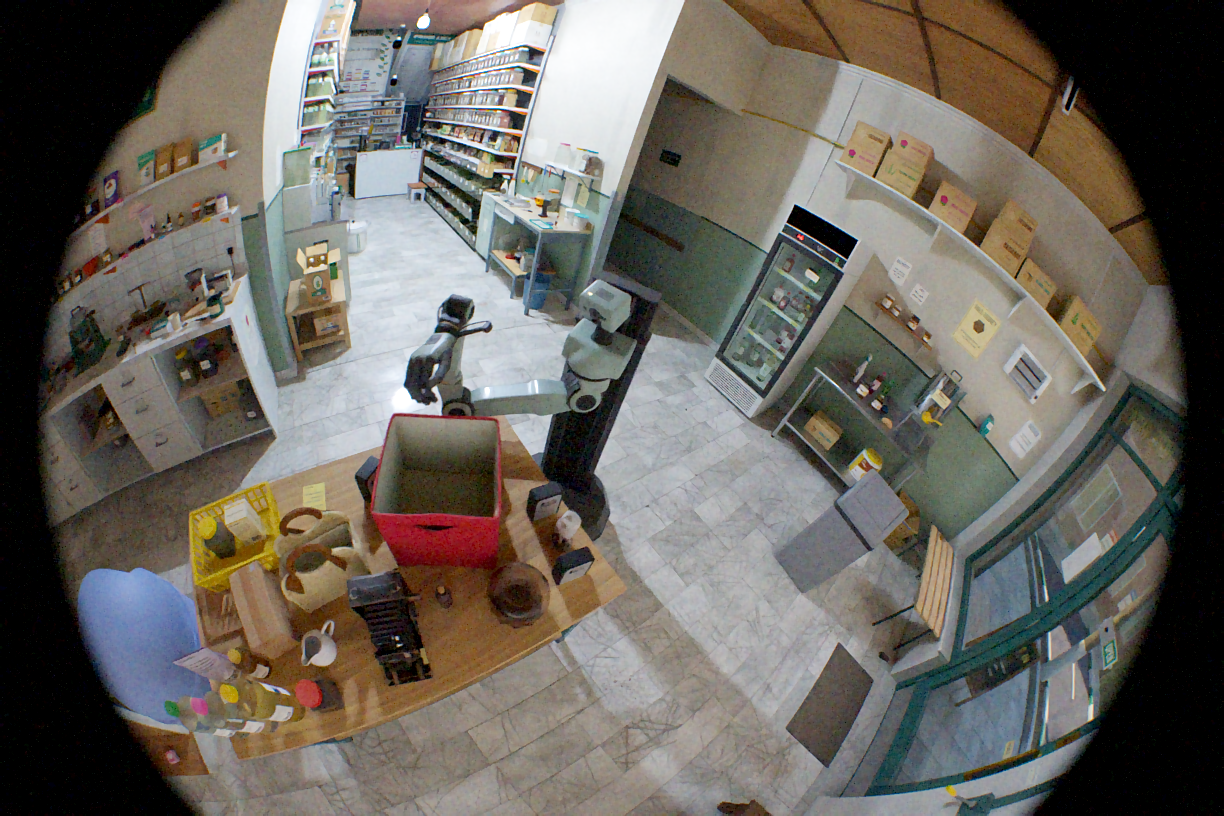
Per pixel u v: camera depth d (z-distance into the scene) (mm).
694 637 1622
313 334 2134
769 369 2917
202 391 1080
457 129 4240
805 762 1147
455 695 1133
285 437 1637
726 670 1516
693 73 2021
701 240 3543
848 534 1655
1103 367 833
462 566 829
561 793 934
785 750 1204
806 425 2869
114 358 510
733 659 1567
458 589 795
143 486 878
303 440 1680
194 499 1091
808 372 3100
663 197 3702
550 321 3320
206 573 490
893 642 1782
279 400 1782
